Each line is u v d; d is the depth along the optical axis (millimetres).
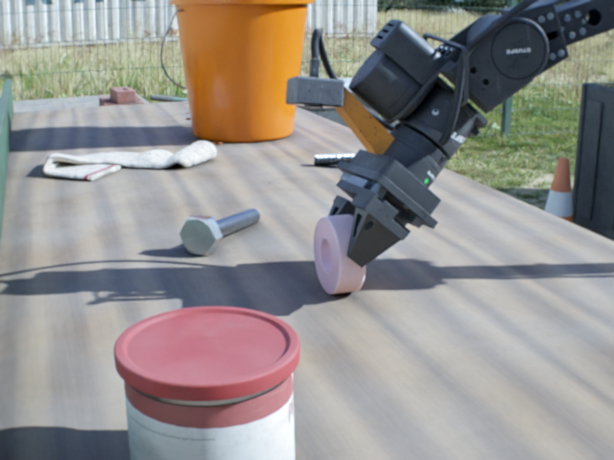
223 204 984
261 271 751
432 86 670
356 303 675
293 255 797
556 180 3397
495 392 522
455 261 781
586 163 3492
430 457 448
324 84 650
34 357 565
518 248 822
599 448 451
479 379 541
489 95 651
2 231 869
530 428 477
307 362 567
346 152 1305
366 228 636
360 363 566
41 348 580
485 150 5793
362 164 691
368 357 575
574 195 3618
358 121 669
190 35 1329
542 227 897
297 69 1394
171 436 378
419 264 772
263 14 1291
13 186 1075
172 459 382
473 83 647
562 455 446
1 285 706
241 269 756
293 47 1357
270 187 1070
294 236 858
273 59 1332
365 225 636
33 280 720
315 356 576
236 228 851
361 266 659
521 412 496
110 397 512
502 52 641
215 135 1378
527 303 675
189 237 792
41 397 508
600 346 589
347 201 727
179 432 376
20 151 1319
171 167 1189
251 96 1342
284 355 394
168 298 682
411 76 659
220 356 396
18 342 589
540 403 507
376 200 622
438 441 464
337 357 575
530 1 610
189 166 1181
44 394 512
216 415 373
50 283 713
